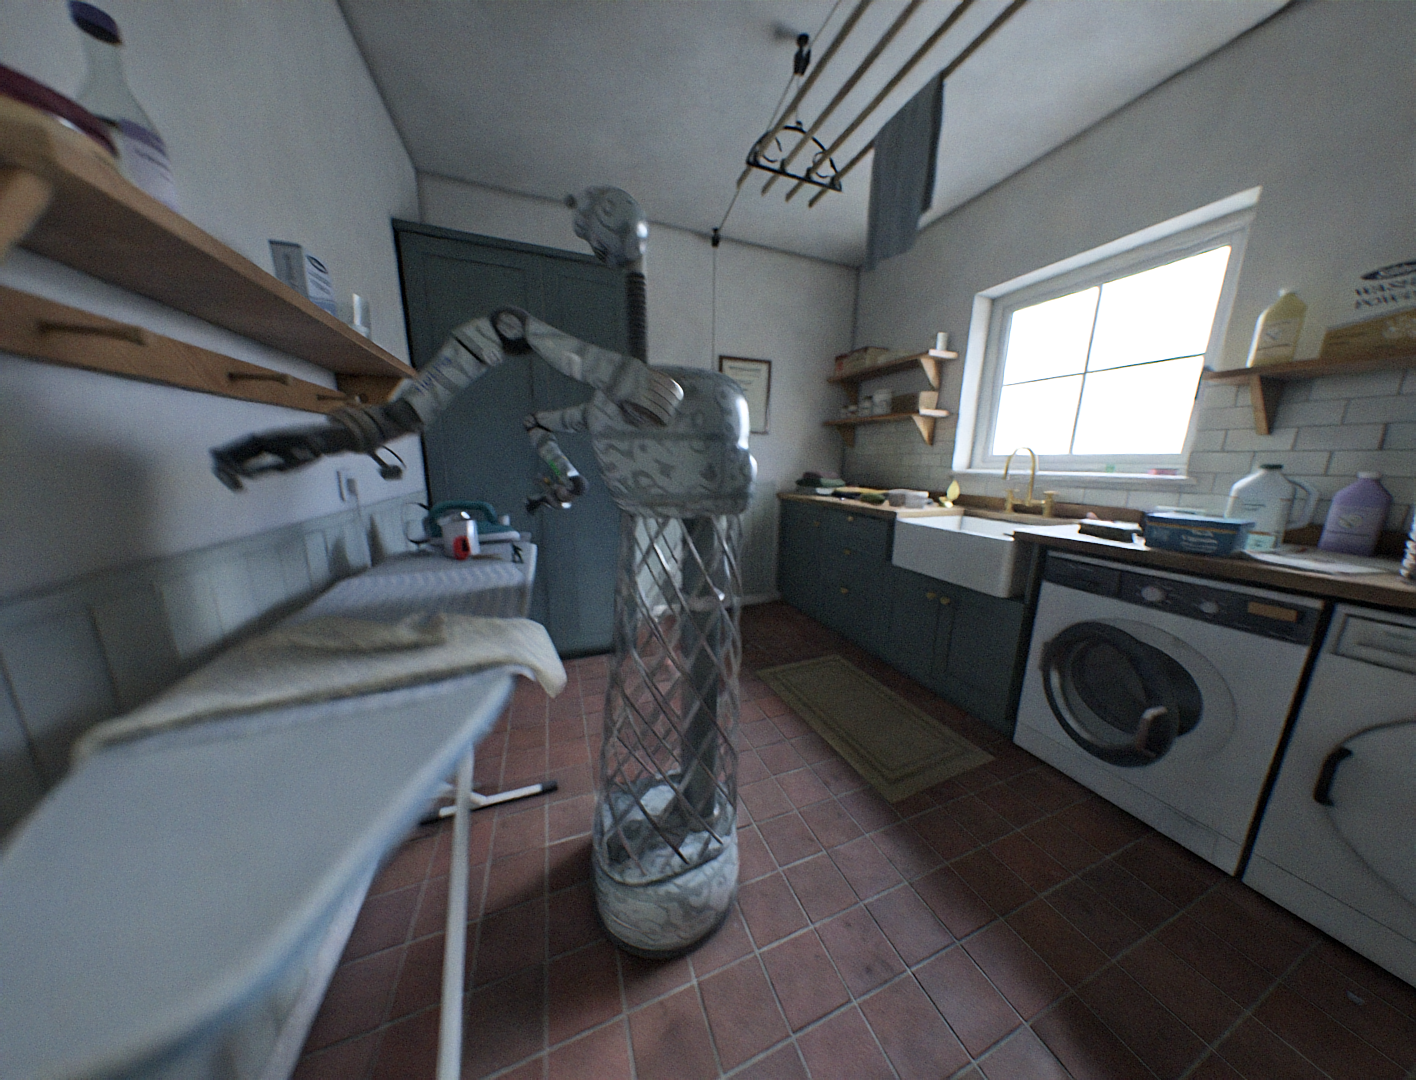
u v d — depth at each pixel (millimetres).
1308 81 1272
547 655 605
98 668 507
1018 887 1125
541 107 1705
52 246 459
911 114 1199
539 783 1464
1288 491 1219
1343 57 1216
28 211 347
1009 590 1626
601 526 2236
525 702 1947
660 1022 847
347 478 1156
